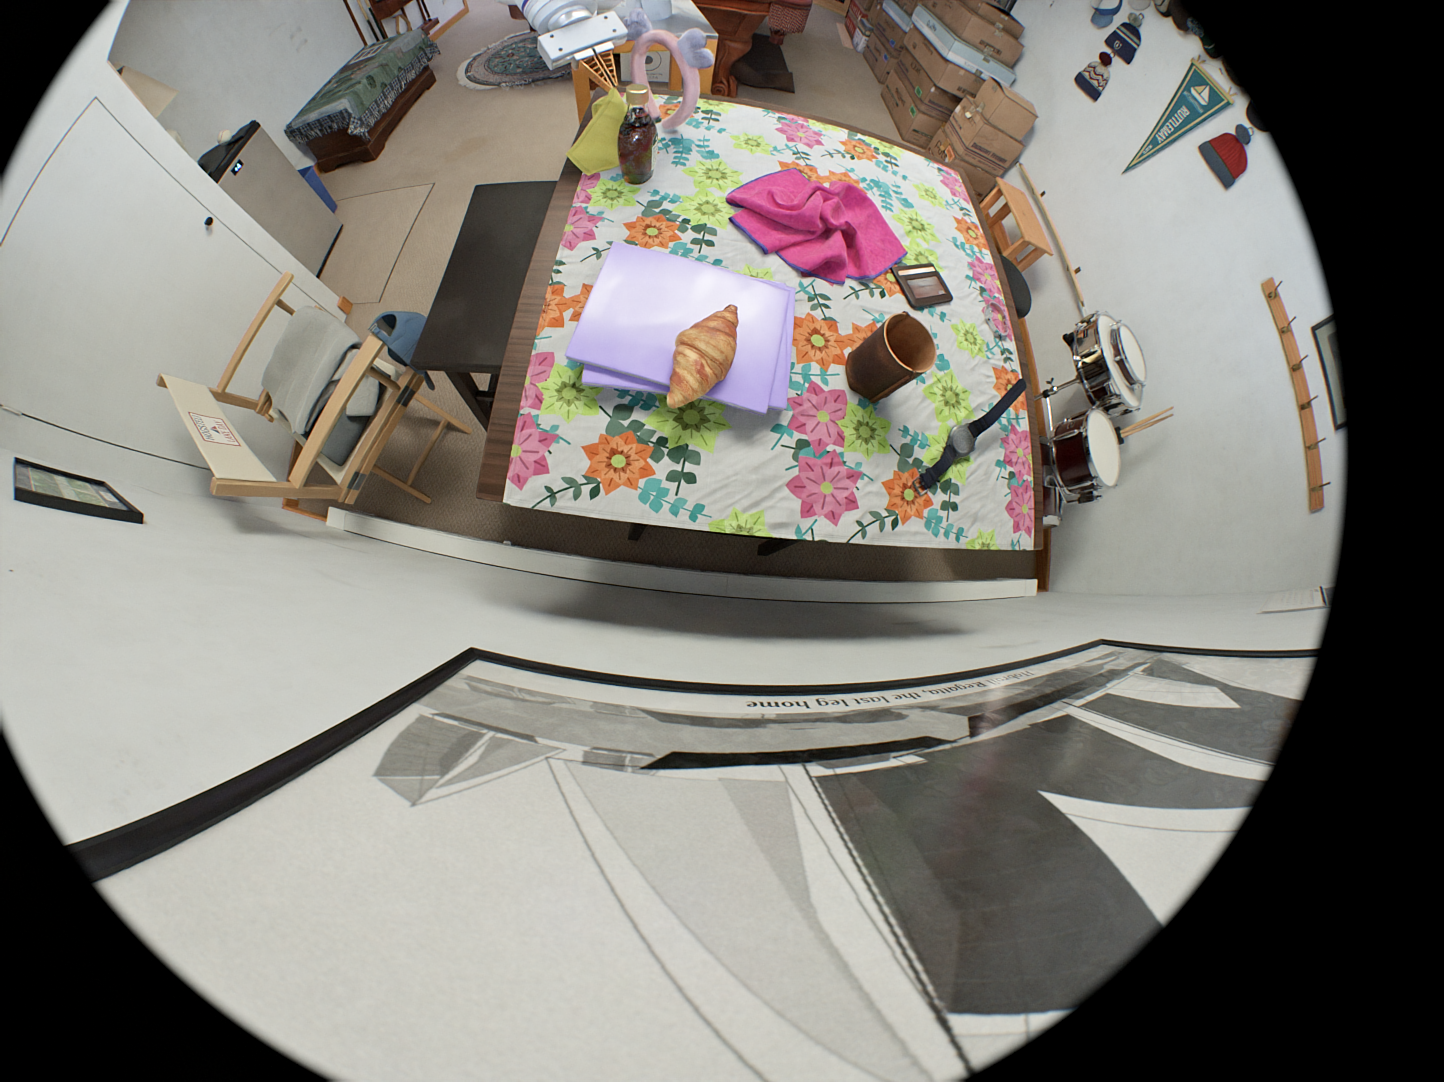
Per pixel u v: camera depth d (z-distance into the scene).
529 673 0.321
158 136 0.298
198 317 0.706
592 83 1.711
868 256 0.510
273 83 0.989
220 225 0.681
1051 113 0.847
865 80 1.926
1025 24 0.664
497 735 0.202
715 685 0.331
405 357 0.792
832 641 0.589
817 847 0.116
